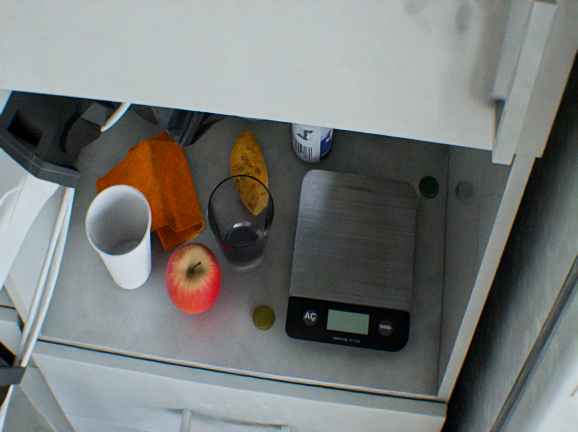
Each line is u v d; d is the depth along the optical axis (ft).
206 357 4.152
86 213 4.449
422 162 4.552
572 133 2.635
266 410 4.283
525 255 3.221
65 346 4.208
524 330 3.104
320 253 4.284
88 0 2.240
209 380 4.144
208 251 4.132
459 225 3.852
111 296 4.273
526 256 3.201
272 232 4.403
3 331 4.332
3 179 2.832
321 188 4.421
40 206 2.950
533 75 2.009
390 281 4.225
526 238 3.232
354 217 4.357
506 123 2.158
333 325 4.141
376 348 4.096
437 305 4.246
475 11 2.083
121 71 2.448
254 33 2.259
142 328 4.209
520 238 3.350
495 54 2.186
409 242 4.303
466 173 3.763
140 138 4.618
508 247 3.594
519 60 1.983
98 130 2.983
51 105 2.823
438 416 4.067
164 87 2.478
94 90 2.530
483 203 3.191
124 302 4.261
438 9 2.099
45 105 2.827
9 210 2.826
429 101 2.365
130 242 4.355
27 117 2.844
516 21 2.085
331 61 2.301
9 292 3.867
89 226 4.034
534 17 1.867
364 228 4.334
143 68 2.426
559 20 2.056
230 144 4.599
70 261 4.346
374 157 4.564
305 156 4.509
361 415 4.166
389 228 4.333
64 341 4.197
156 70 2.425
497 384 3.527
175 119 3.318
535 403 2.798
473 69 2.242
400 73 2.297
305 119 2.503
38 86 2.549
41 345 4.209
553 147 2.893
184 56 2.365
